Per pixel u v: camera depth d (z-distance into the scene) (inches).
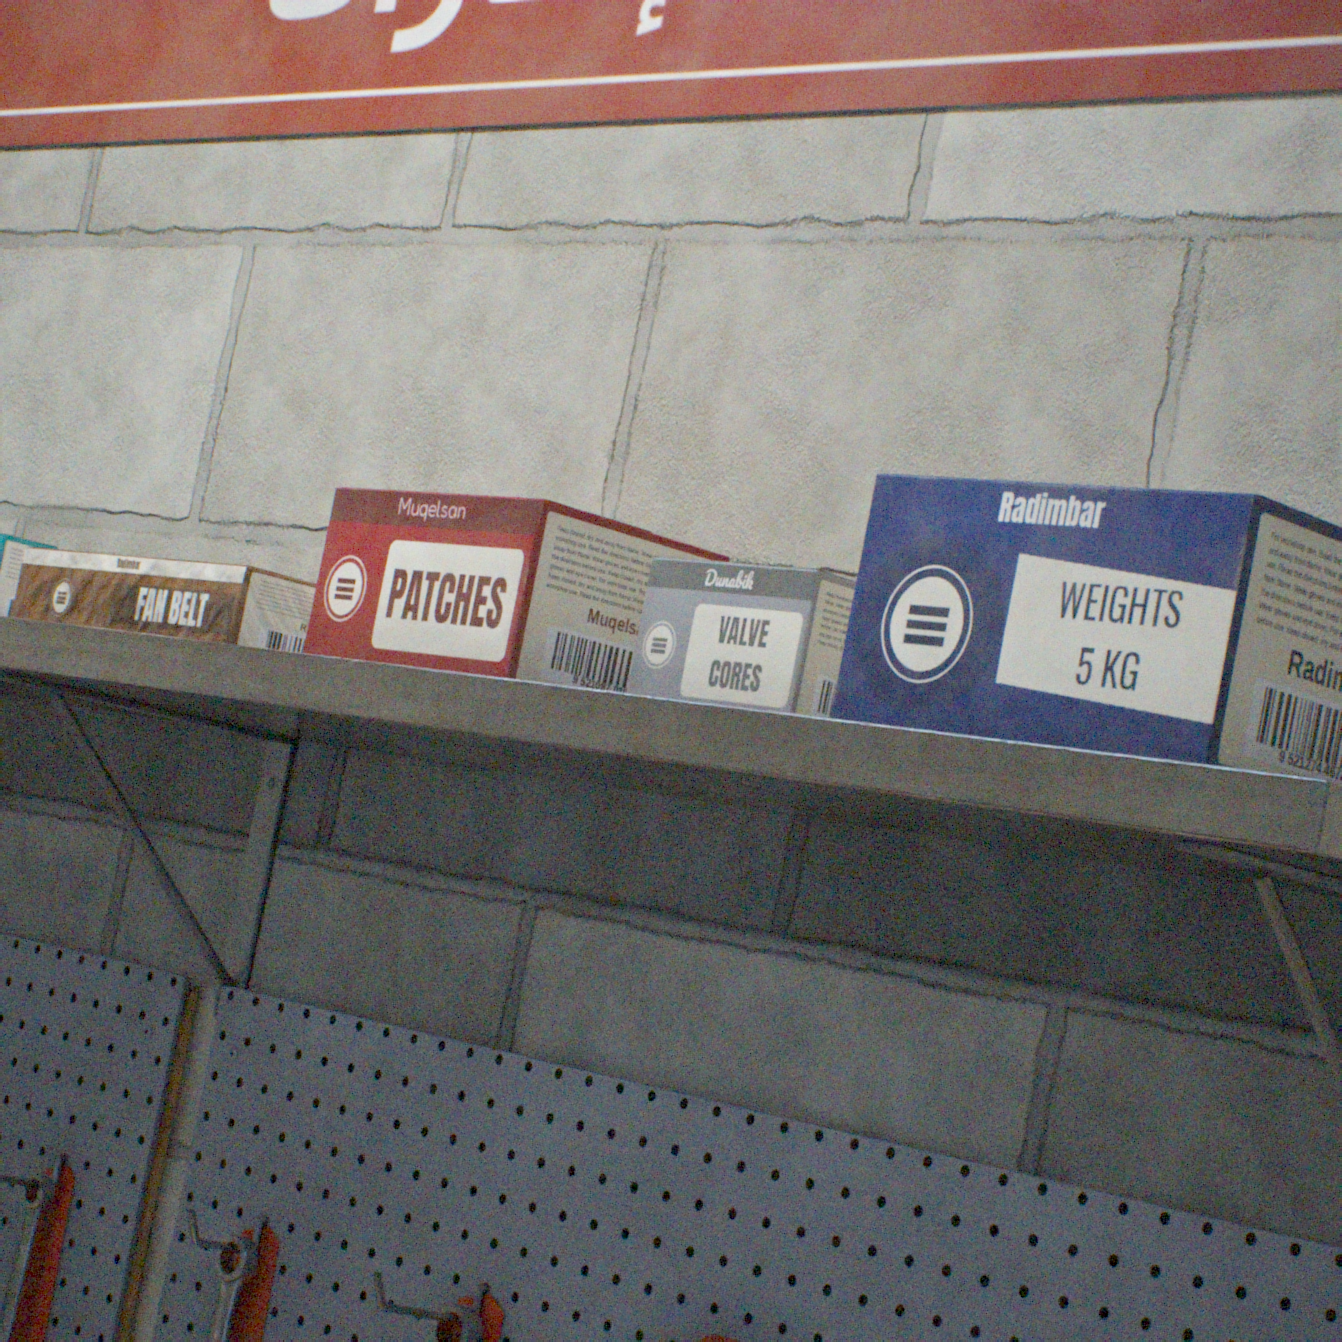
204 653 75.86
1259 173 71.54
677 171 83.56
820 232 79.89
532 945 82.05
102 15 101.35
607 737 66.77
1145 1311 67.15
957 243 76.92
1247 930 68.31
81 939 94.11
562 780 82.39
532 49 87.83
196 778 91.97
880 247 78.50
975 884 73.21
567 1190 78.43
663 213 83.62
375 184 91.42
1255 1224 66.93
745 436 80.33
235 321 94.50
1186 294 72.26
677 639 71.07
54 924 95.07
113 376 97.92
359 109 92.22
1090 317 73.92
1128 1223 67.80
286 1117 85.51
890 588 64.65
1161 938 69.68
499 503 73.64
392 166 91.08
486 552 73.66
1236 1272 65.90
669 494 81.70
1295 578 60.29
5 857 97.21
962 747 60.66
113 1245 89.22
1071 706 61.22
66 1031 92.24
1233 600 59.23
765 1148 74.60
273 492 91.98
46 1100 92.28
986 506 63.43
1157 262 72.95
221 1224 86.45
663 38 84.54
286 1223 84.78
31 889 96.09
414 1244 81.54
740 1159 75.03
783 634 69.01
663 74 84.30
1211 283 71.87
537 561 72.71
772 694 68.92
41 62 103.10
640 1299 76.28
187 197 97.07
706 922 78.33
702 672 70.39
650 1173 76.78
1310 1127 66.49
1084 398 73.62
